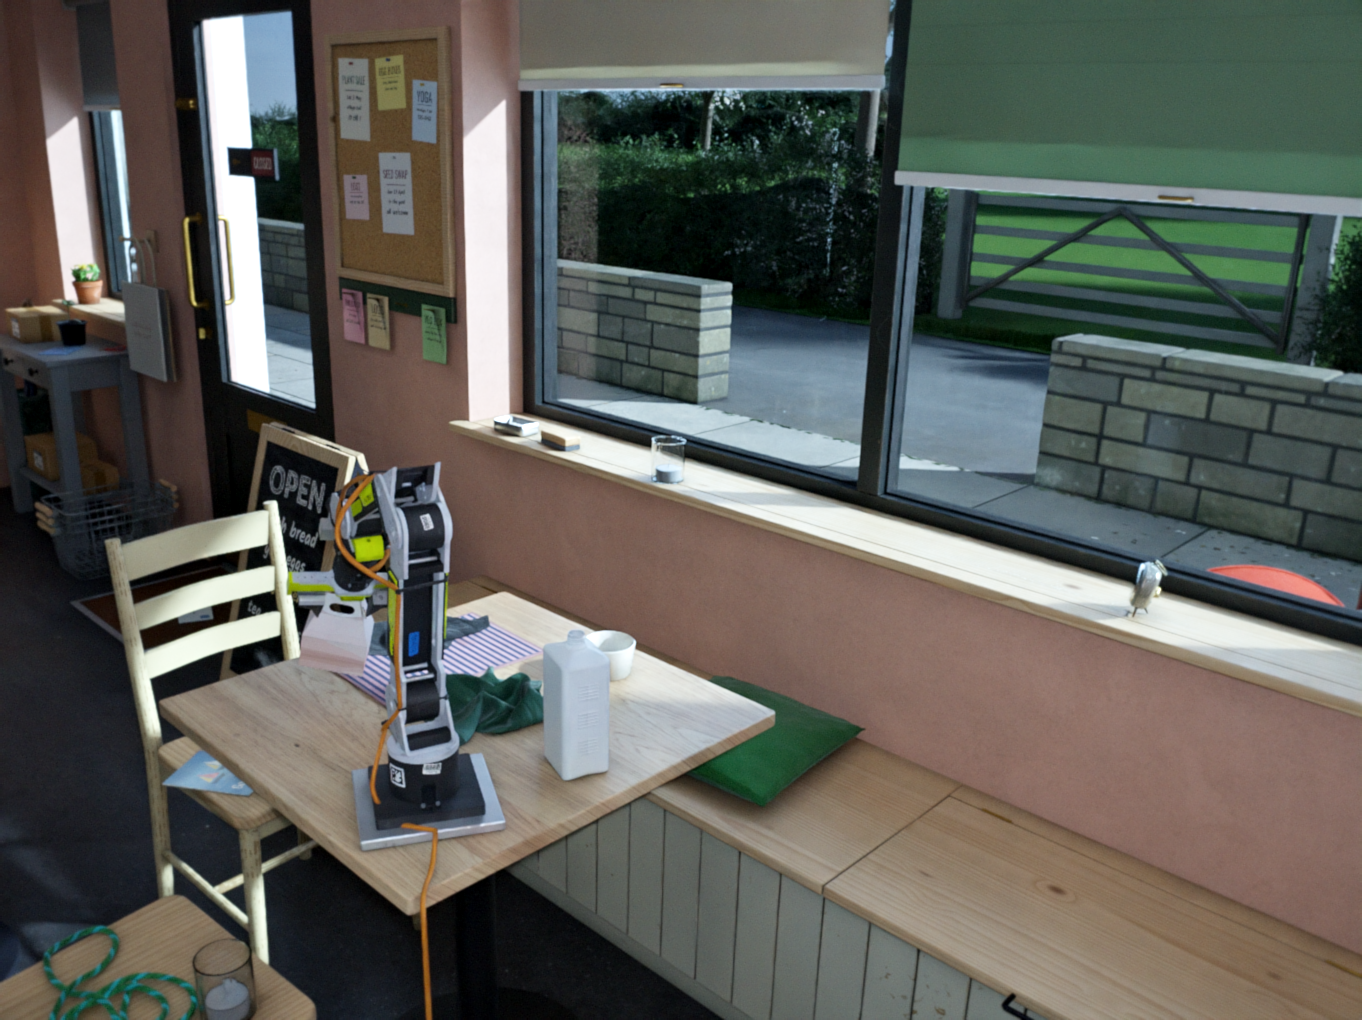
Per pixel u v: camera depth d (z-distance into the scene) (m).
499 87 2.908
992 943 1.774
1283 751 1.791
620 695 1.899
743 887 2.069
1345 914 1.774
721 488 2.572
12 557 4.425
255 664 3.203
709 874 2.126
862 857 1.985
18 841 2.682
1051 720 2.066
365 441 3.481
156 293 4.123
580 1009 2.235
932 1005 1.819
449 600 3.006
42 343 4.594
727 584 2.555
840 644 2.368
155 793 2.291
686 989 2.282
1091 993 1.672
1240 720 1.829
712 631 2.618
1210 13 1.791
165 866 2.359
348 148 3.198
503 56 2.895
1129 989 1.681
